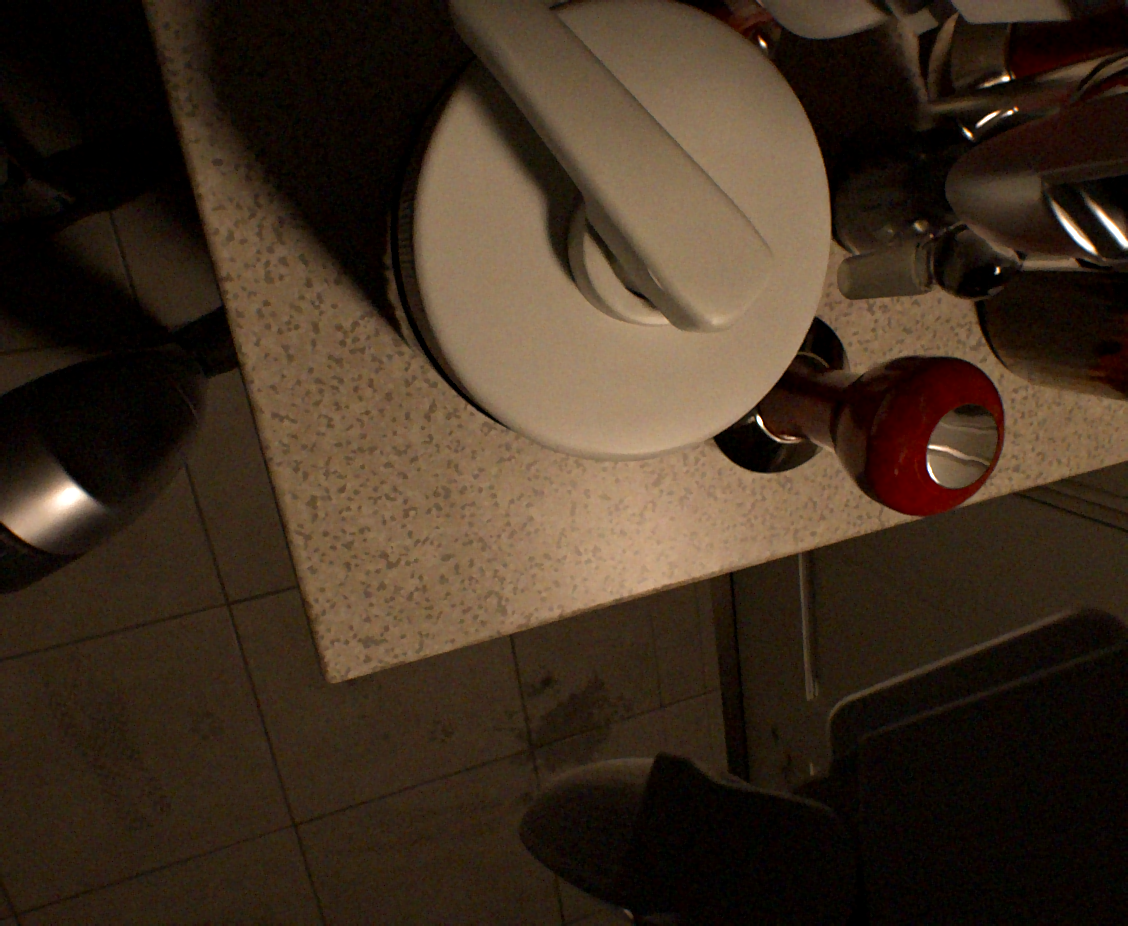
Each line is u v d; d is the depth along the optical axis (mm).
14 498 385
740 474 284
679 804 70
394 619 257
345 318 229
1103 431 334
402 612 257
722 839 64
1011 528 737
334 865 1289
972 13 92
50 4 900
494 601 266
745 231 130
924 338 293
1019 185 130
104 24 919
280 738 1206
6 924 1149
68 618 1069
